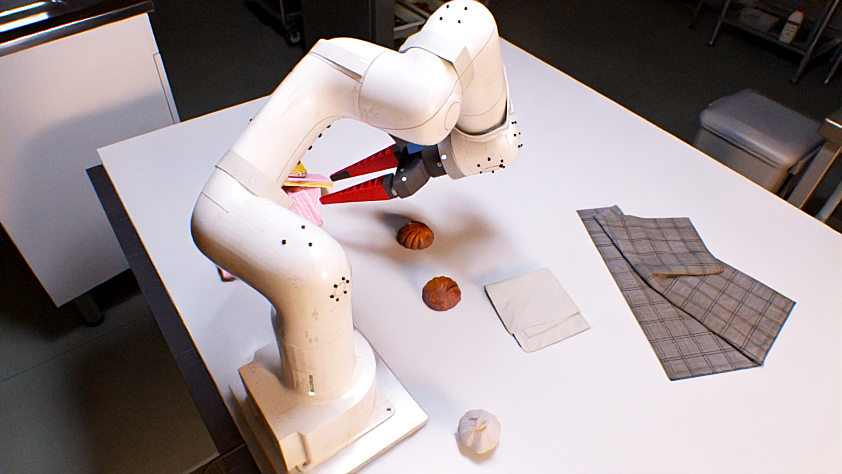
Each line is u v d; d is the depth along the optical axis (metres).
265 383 0.600
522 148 1.102
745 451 0.662
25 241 1.307
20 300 1.712
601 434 0.672
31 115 1.178
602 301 0.825
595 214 0.965
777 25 3.451
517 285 0.826
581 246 0.908
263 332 0.758
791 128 1.615
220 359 0.724
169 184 0.975
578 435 0.670
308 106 0.554
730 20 3.139
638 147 1.124
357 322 0.778
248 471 0.624
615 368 0.741
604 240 0.919
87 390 1.503
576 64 3.034
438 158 0.776
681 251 0.907
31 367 1.544
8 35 1.105
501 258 0.880
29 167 1.229
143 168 1.005
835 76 3.101
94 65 1.225
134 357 1.586
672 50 3.227
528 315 0.789
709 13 3.680
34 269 1.359
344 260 0.488
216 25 3.197
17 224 1.272
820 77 3.081
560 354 0.754
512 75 1.319
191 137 1.081
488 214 0.955
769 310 0.824
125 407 1.473
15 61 1.103
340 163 1.040
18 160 1.204
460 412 0.686
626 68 3.029
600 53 3.148
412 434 0.662
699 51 3.237
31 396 1.480
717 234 0.944
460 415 0.683
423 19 2.442
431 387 0.709
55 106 1.206
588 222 0.950
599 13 3.575
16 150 1.190
